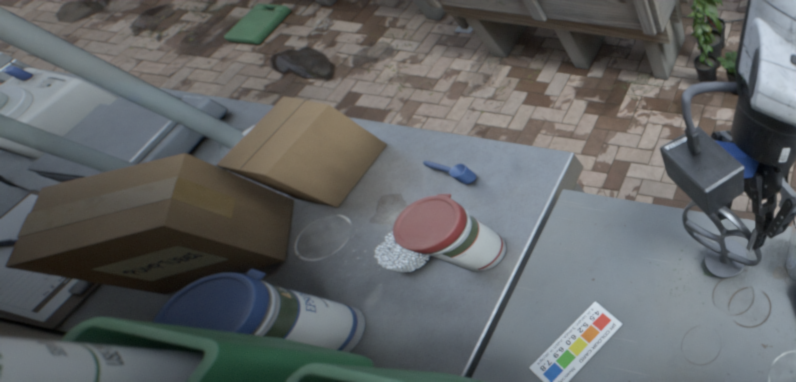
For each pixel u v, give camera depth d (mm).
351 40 1974
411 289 493
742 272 501
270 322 377
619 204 545
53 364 127
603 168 1634
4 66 640
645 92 1812
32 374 123
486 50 1938
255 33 1944
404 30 2004
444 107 1781
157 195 420
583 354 456
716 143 247
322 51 1946
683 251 514
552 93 1814
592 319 473
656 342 464
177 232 418
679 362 454
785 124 241
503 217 537
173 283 478
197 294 368
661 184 1600
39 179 567
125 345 168
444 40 1972
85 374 132
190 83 1851
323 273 503
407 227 423
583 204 545
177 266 457
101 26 2026
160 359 153
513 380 447
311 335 414
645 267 505
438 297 489
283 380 175
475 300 487
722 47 1923
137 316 480
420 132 601
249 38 1929
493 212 540
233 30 1954
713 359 455
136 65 1907
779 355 457
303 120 497
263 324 370
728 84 236
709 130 1718
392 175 567
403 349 462
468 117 1755
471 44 1958
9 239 509
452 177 565
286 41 1977
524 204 545
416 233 420
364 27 2015
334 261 510
